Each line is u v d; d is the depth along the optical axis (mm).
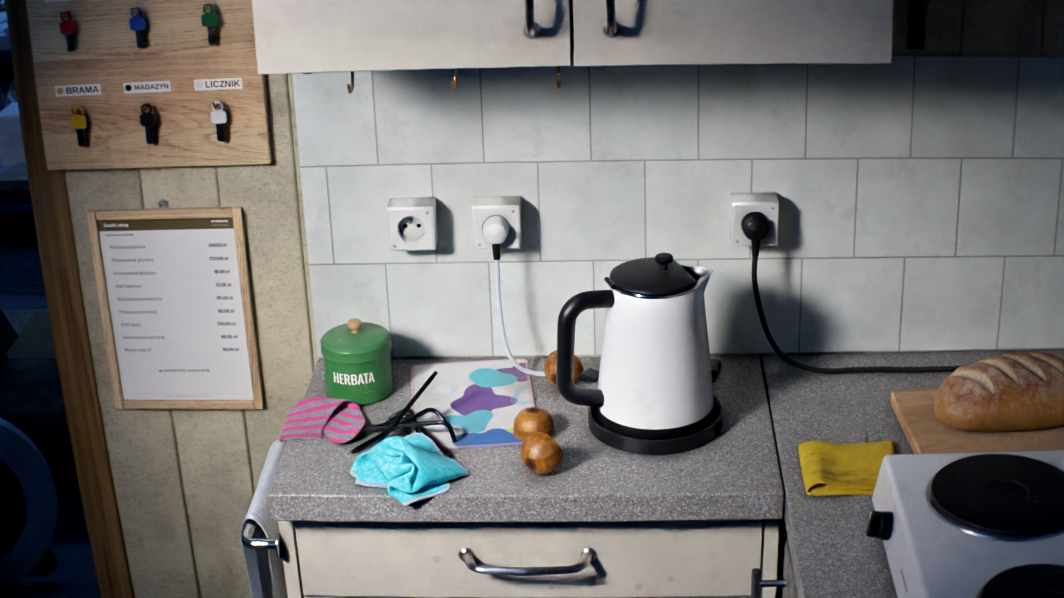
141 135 2252
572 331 2071
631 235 2295
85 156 2268
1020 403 2047
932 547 1726
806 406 2204
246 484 2493
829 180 2249
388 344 2247
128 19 2183
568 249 2308
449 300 2348
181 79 2216
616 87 2209
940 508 1787
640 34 1872
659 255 2082
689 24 1865
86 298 2377
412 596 2129
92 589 3432
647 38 1874
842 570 1827
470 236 2307
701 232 2289
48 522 3165
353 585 2126
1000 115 2198
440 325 2365
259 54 1901
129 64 2210
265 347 2396
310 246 2323
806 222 2275
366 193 2287
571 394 2106
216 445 2468
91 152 2265
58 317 2391
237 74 2210
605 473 2056
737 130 2226
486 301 2346
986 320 2324
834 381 2271
